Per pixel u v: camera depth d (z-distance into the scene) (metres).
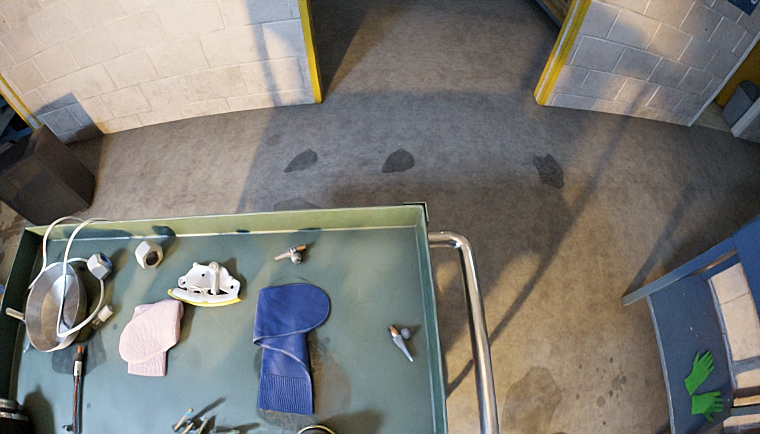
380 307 0.398
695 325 0.947
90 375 0.330
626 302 1.159
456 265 1.286
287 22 1.267
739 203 1.480
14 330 0.335
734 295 0.945
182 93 1.532
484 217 1.392
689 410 0.784
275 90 1.614
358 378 0.357
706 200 1.477
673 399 0.817
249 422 0.326
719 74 1.326
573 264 1.284
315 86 1.615
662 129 1.763
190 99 1.580
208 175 1.494
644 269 1.265
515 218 1.391
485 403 0.315
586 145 1.628
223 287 0.398
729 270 0.987
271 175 1.490
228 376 0.351
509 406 1.020
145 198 1.432
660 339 0.936
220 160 1.539
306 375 0.351
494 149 1.581
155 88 1.463
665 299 1.011
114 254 0.423
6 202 1.021
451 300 1.218
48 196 1.170
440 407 0.309
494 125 1.665
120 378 0.335
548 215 1.401
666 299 1.011
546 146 1.607
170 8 1.086
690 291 1.020
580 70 1.510
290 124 1.650
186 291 0.390
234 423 0.324
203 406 0.330
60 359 0.333
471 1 2.459
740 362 0.847
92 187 1.431
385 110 1.700
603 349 1.101
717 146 1.747
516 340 1.138
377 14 2.260
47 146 1.067
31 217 1.190
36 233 0.405
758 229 0.529
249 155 1.551
